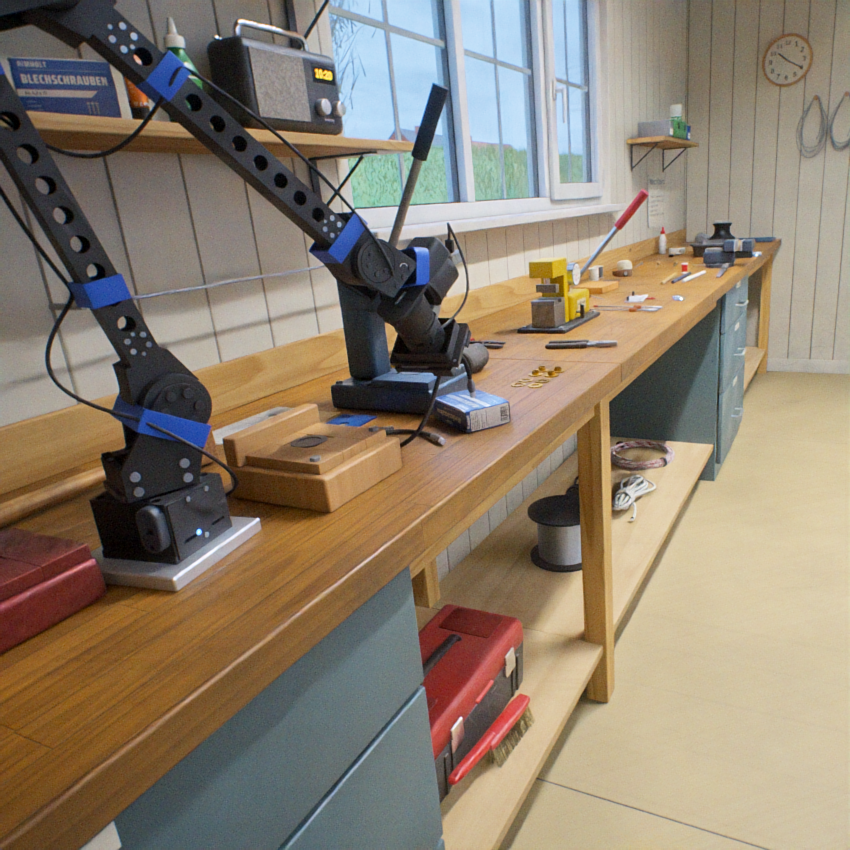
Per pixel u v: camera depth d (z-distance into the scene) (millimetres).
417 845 919
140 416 686
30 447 1010
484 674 1435
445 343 983
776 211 4572
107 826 506
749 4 4270
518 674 1592
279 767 667
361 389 1259
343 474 862
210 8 1250
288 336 1491
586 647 1750
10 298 991
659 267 3337
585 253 3109
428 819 941
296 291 1502
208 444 1034
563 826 1462
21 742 502
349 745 765
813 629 2050
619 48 3300
